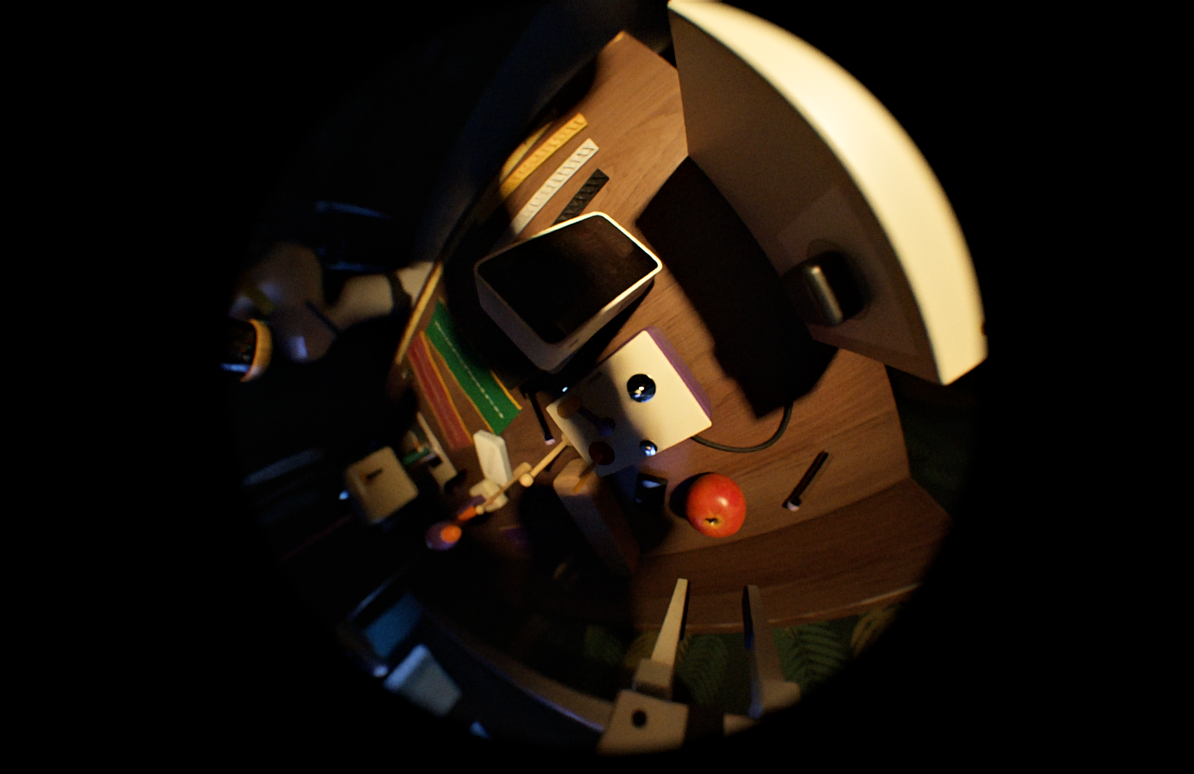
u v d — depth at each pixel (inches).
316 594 29.51
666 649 2.92
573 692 6.28
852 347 4.42
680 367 7.29
